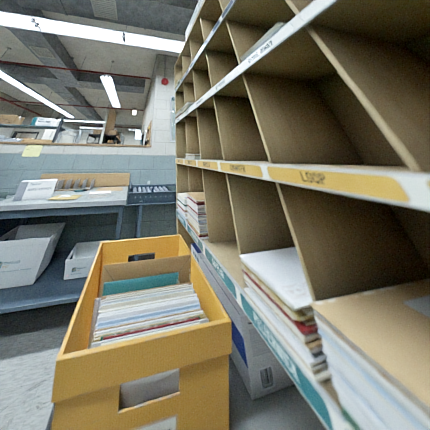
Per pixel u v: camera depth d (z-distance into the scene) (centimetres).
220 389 23.1
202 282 35.2
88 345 29.7
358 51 20.2
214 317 29.2
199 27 74.3
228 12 41.2
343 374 13.1
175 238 53.1
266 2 39.7
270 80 34.7
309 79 37.0
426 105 16.9
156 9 199.5
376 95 15.7
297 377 16.5
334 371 13.6
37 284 118.0
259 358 28.0
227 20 44.4
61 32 209.1
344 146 29.5
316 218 21.5
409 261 21.2
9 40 307.6
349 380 12.7
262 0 39.2
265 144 25.9
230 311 32.9
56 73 360.5
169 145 244.0
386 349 12.0
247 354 28.0
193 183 58.1
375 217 23.5
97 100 640.7
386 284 19.2
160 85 300.3
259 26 46.8
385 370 11.2
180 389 22.3
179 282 35.3
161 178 217.5
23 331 106.4
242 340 29.0
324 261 19.0
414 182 11.1
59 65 327.9
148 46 233.1
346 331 13.2
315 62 30.4
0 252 120.8
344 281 18.4
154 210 197.0
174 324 26.6
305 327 17.1
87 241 169.7
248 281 24.3
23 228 150.0
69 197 139.6
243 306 24.5
